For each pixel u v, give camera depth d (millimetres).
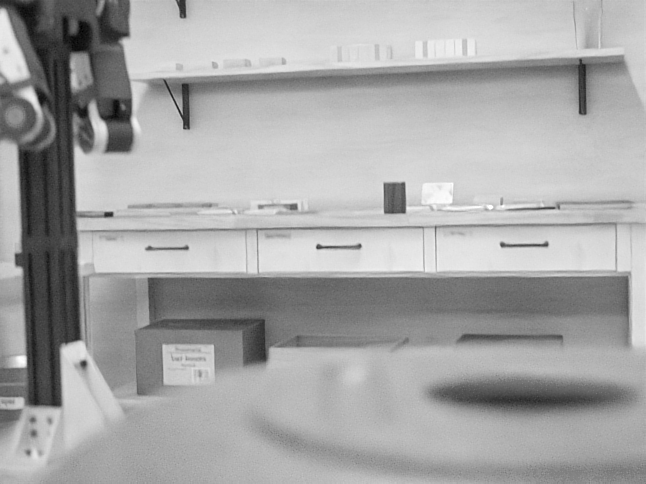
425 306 3538
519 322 3469
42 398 1663
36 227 1648
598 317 3410
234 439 617
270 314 3664
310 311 3631
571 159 3400
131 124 1773
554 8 3385
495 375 749
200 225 3076
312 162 3598
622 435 560
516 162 3441
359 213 3114
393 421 615
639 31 3329
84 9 1660
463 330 3513
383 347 3468
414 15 3489
